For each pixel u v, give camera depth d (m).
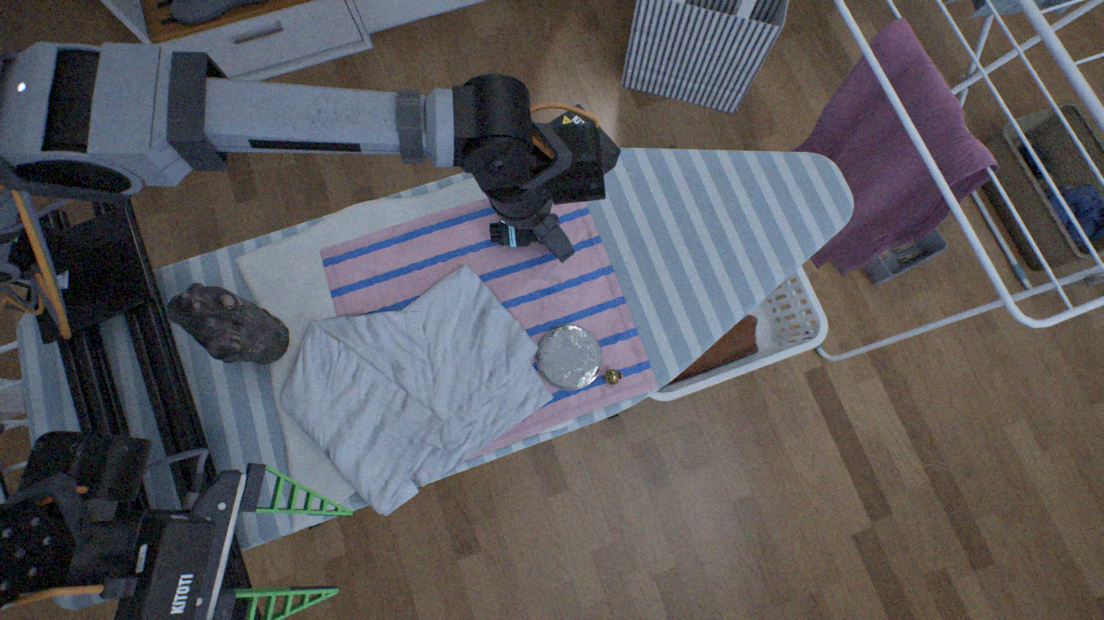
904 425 1.543
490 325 0.676
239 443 0.644
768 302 1.586
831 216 0.722
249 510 0.478
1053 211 1.521
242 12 1.537
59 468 0.391
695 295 0.694
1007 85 1.812
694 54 1.571
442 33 1.835
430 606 1.419
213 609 0.454
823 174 0.736
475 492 1.488
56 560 0.372
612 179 0.731
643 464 1.510
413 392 0.653
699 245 0.710
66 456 0.393
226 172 1.705
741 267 0.703
